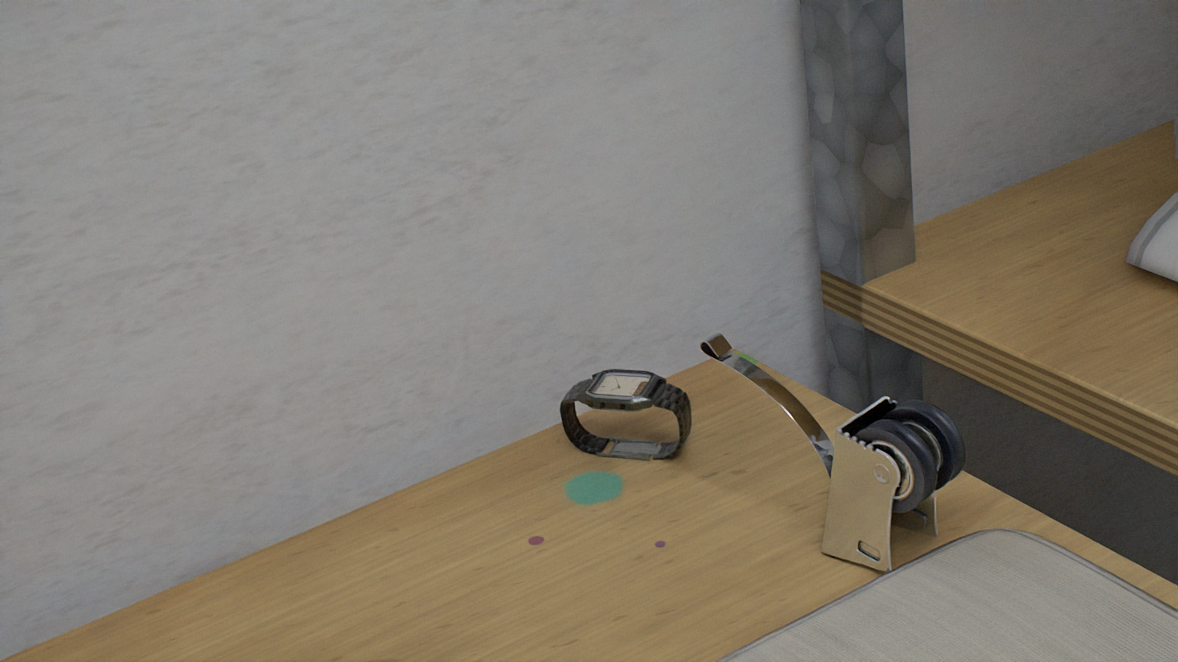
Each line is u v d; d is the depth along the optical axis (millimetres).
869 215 753
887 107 739
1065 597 578
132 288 637
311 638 620
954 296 742
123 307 638
